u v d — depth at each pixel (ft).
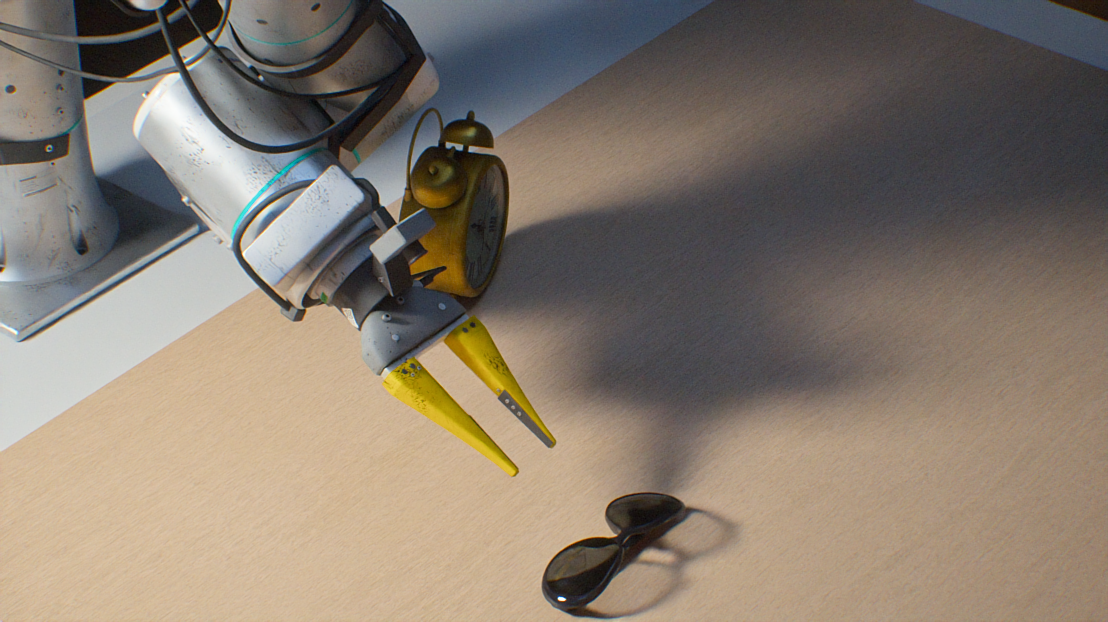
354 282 6.477
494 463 6.773
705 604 6.326
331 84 6.576
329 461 6.783
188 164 6.523
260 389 7.035
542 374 7.082
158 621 6.283
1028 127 8.106
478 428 6.423
